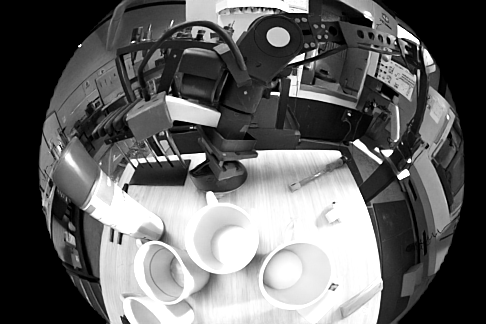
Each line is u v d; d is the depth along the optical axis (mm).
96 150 1847
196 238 145
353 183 276
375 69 654
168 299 77
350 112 1243
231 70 107
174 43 229
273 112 676
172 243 192
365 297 90
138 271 85
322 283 95
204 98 148
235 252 188
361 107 1089
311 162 319
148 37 224
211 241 198
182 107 129
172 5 1313
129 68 1609
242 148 191
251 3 366
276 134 555
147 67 2941
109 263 117
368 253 162
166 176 283
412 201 871
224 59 96
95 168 75
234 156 175
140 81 89
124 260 141
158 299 67
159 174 287
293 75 1030
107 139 169
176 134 528
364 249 170
